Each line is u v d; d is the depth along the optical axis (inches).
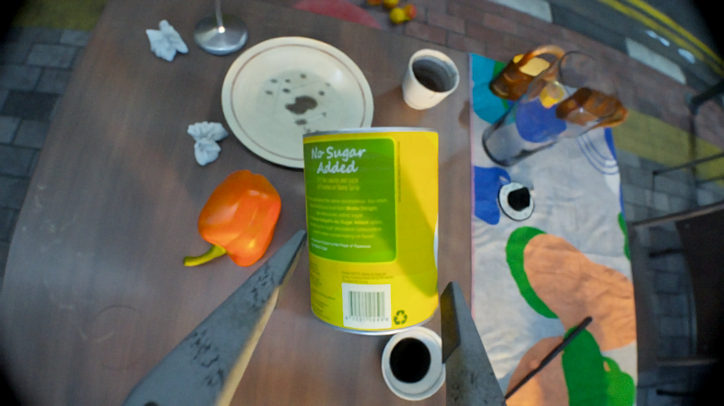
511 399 15.19
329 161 6.45
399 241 6.49
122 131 14.38
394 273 6.55
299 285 14.46
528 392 15.48
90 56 14.89
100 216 13.26
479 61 20.24
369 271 6.51
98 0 46.86
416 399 13.44
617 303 18.08
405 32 58.51
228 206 11.75
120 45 15.40
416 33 59.03
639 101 70.39
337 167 6.38
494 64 20.49
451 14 62.62
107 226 13.24
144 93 15.07
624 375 16.98
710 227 27.71
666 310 56.53
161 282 13.21
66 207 13.00
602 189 20.08
